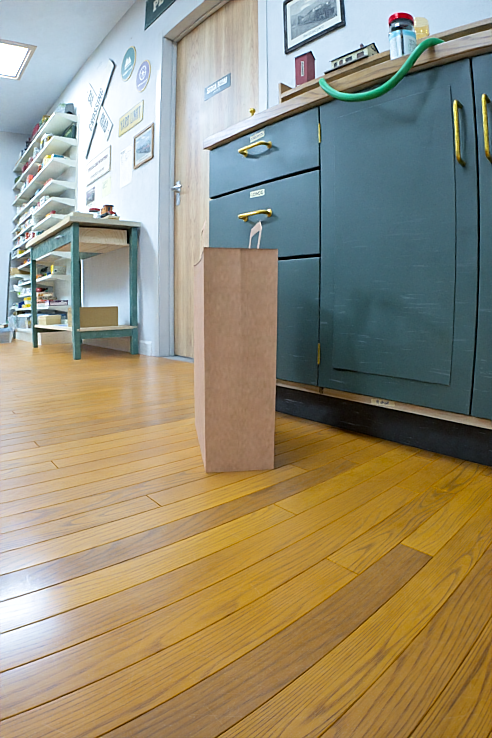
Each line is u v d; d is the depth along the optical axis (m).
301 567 0.545
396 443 1.056
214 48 2.299
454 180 0.800
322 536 0.623
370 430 1.121
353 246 1.024
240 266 0.829
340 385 1.104
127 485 0.805
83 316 2.823
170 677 0.361
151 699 0.334
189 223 2.658
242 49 2.117
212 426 0.865
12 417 1.279
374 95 0.833
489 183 0.745
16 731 0.282
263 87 1.883
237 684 0.355
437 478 0.822
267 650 0.398
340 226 1.046
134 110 2.895
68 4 2.736
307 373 1.189
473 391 0.827
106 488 0.787
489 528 0.609
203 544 0.604
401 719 0.303
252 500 0.750
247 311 0.844
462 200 0.796
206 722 0.313
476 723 0.284
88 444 1.042
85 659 0.375
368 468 0.892
